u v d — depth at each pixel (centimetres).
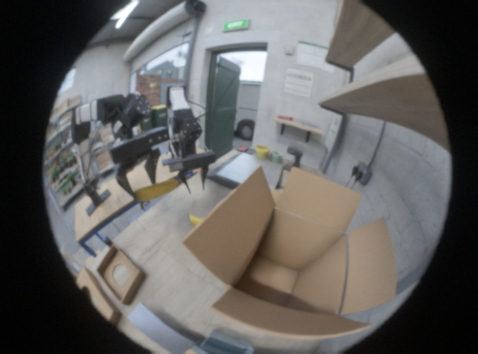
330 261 18.1
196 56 127.9
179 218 43.6
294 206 22.7
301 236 24.0
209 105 182.7
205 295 22.3
